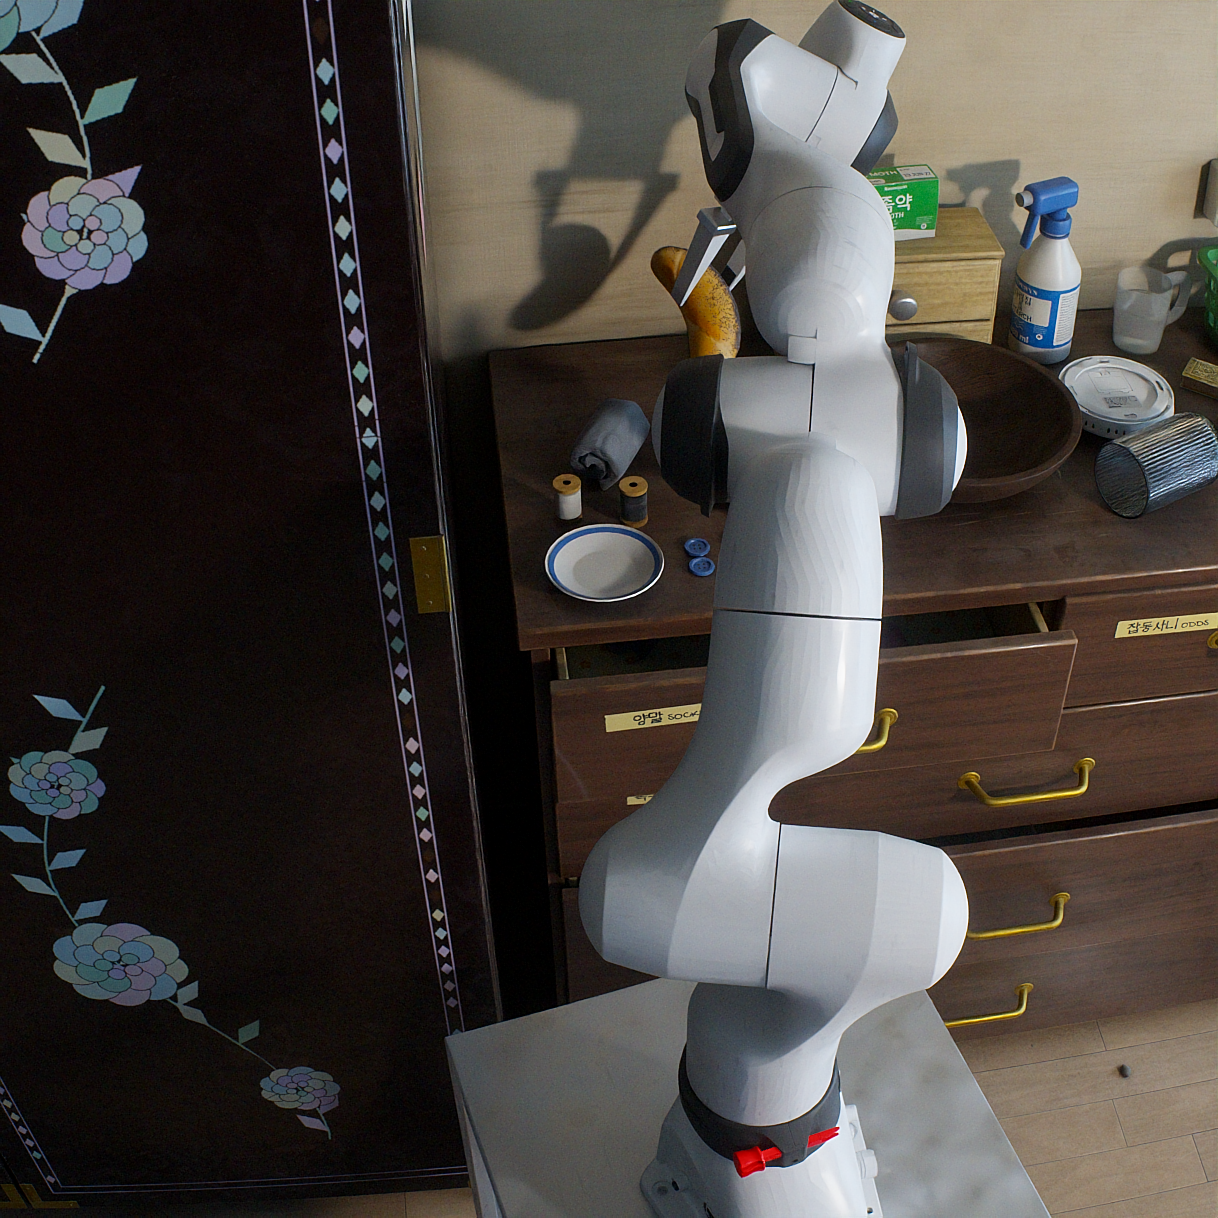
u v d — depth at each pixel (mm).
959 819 1756
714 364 1164
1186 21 1685
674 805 1083
